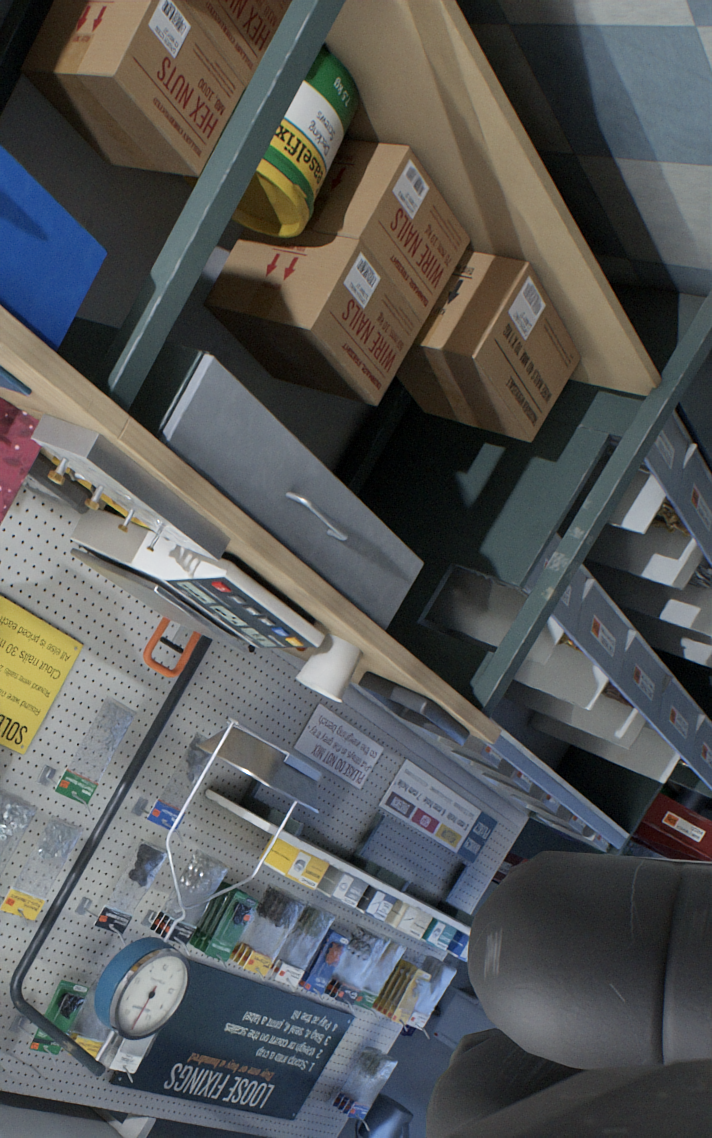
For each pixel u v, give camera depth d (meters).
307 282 2.120
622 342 2.308
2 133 2.009
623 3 1.889
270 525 1.866
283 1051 3.728
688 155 2.129
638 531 2.787
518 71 2.149
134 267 2.264
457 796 3.726
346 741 3.266
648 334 2.545
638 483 2.812
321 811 3.340
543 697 3.450
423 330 2.295
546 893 0.116
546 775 3.343
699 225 2.291
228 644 2.221
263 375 2.561
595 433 2.561
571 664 3.115
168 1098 3.475
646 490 2.798
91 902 2.925
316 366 2.243
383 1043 4.114
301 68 1.570
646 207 2.320
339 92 1.958
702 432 2.759
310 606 2.042
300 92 1.934
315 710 3.130
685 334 2.402
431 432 2.787
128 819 2.883
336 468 2.811
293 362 2.285
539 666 3.162
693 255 2.386
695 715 3.474
